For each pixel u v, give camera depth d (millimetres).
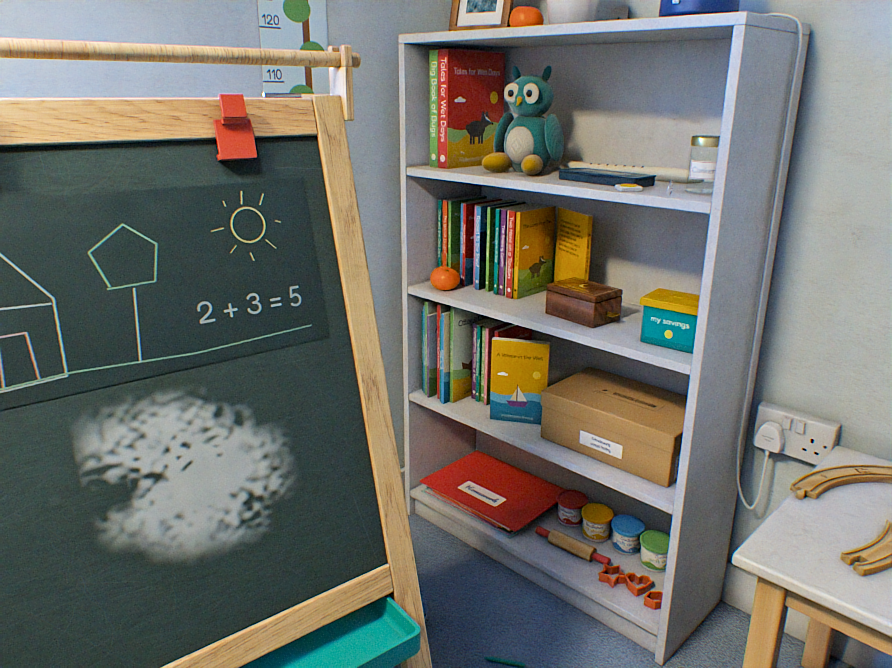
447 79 1518
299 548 876
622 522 1635
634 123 1470
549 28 1261
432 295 1638
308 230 878
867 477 1195
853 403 1314
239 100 802
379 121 1618
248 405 835
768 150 1199
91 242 733
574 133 1576
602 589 1505
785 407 1404
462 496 1779
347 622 948
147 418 768
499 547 1699
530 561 1608
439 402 1732
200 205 799
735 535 1545
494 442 1981
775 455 1441
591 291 1419
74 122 718
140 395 764
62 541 720
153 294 770
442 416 1899
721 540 1495
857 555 991
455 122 1563
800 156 1282
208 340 806
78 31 1138
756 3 1277
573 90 1554
